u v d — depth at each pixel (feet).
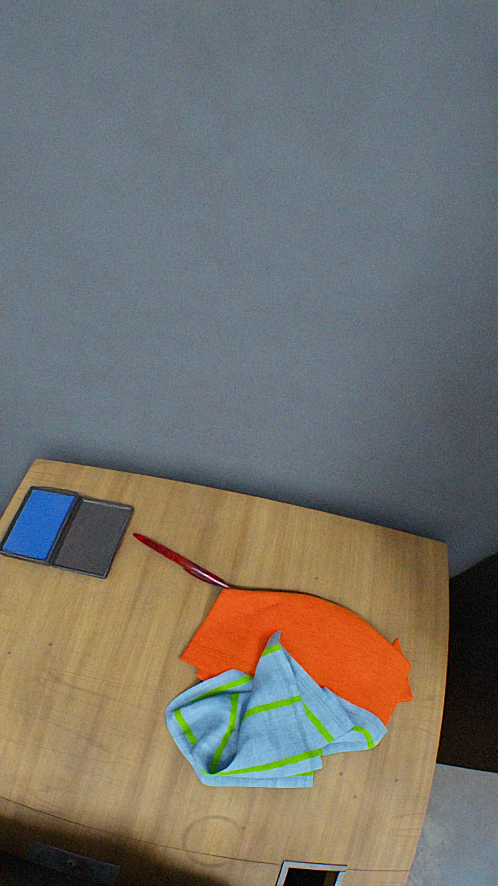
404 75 0.231
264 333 0.894
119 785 1.123
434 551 1.510
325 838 1.050
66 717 1.211
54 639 1.322
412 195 0.436
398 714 1.230
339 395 1.036
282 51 0.239
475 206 0.406
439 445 1.094
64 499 1.511
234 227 0.615
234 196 0.540
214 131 0.402
